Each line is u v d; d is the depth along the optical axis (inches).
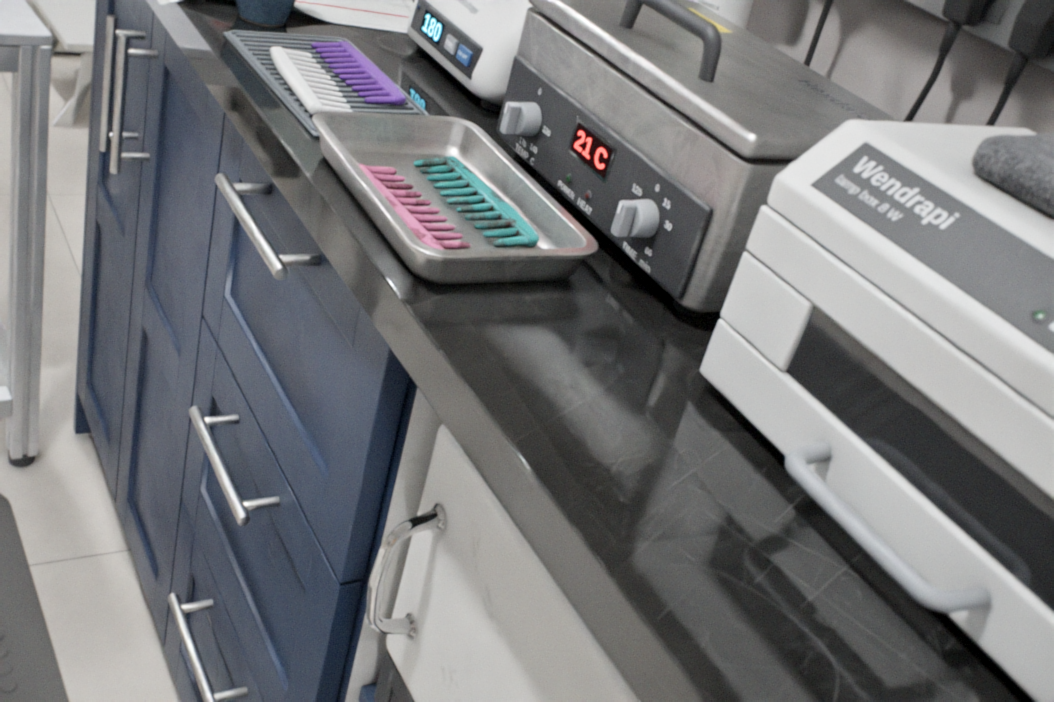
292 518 40.30
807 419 26.07
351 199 34.06
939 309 22.88
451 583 32.62
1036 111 36.33
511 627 29.82
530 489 24.73
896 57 40.87
